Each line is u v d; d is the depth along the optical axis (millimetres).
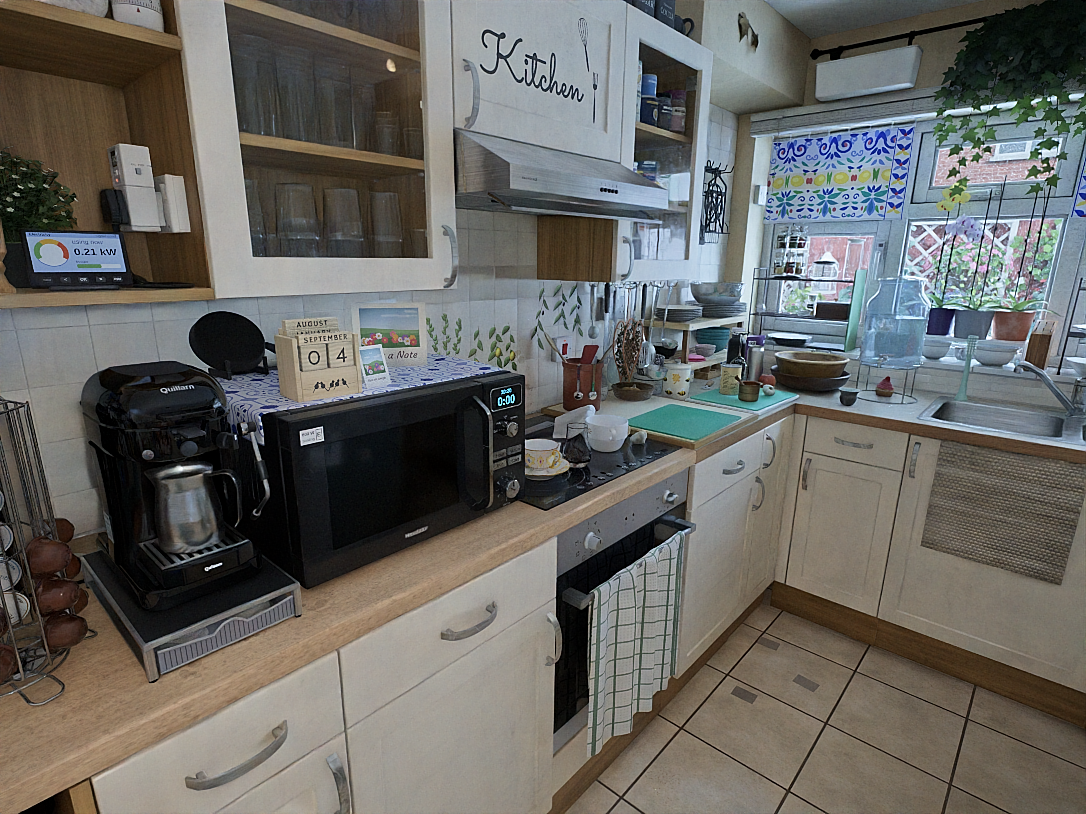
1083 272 2219
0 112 924
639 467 1502
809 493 2253
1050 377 2159
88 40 802
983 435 1836
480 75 1235
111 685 730
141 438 731
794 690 2015
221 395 800
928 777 1681
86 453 1096
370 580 971
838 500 2191
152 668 730
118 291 833
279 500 919
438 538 1118
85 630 743
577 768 1504
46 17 728
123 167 879
